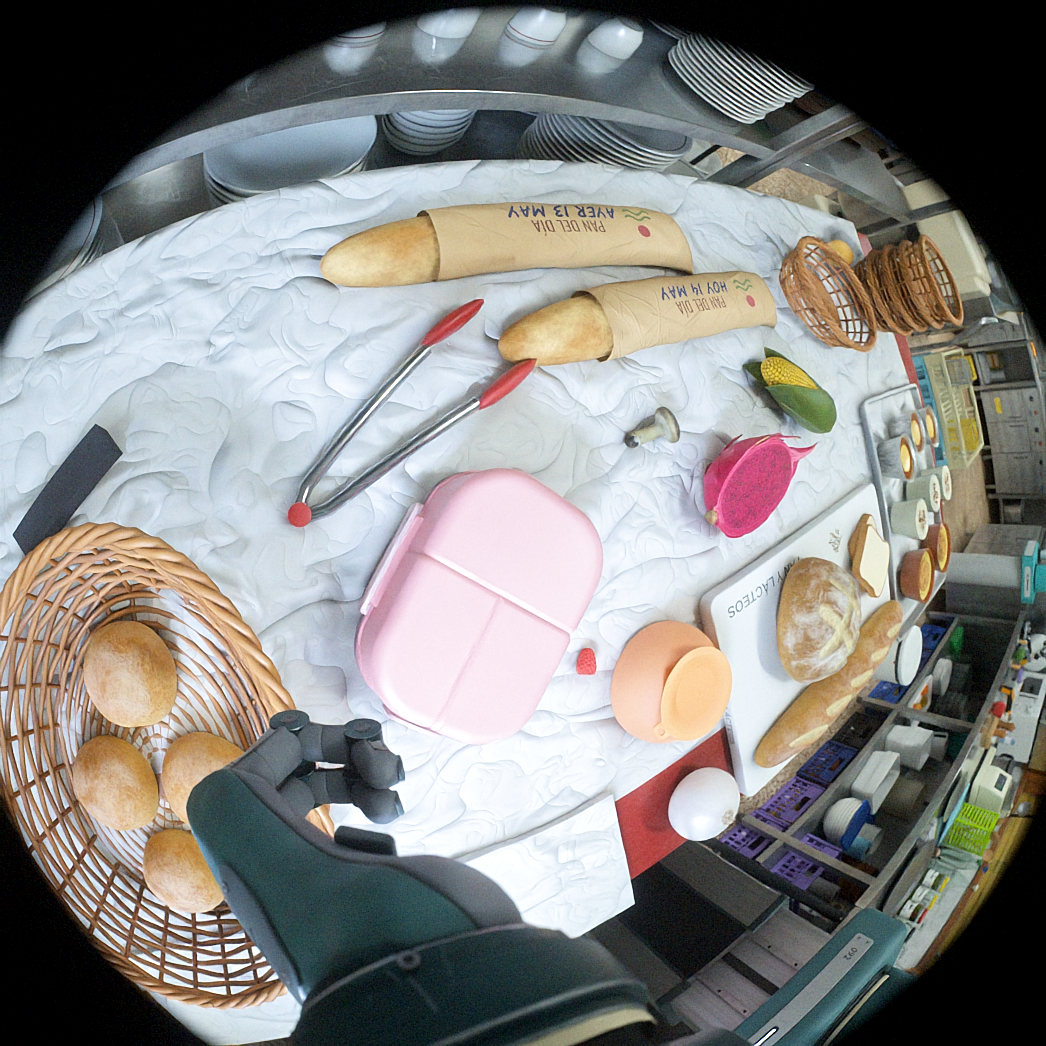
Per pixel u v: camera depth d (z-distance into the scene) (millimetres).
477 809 427
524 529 339
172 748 292
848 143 585
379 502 377
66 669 267
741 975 504
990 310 1287
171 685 293
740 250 521
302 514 335
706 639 473
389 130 531
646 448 474
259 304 322
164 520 305
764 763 532
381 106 279
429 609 316
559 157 584
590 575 361
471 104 313
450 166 362
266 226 309
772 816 1826
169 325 292
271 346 331
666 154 520
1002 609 2049
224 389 320
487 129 650
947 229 1066
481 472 331
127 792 258
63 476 248
